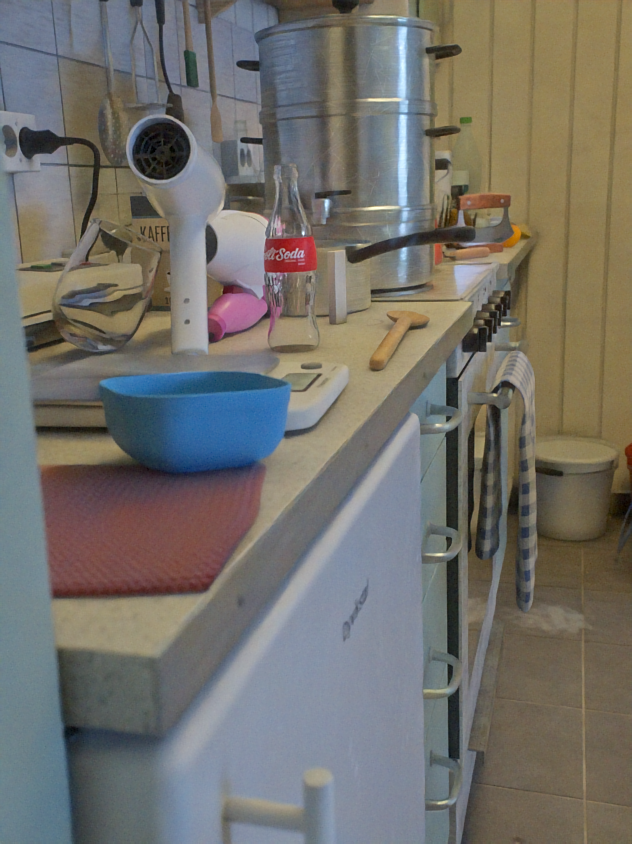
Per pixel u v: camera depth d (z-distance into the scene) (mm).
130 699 330
